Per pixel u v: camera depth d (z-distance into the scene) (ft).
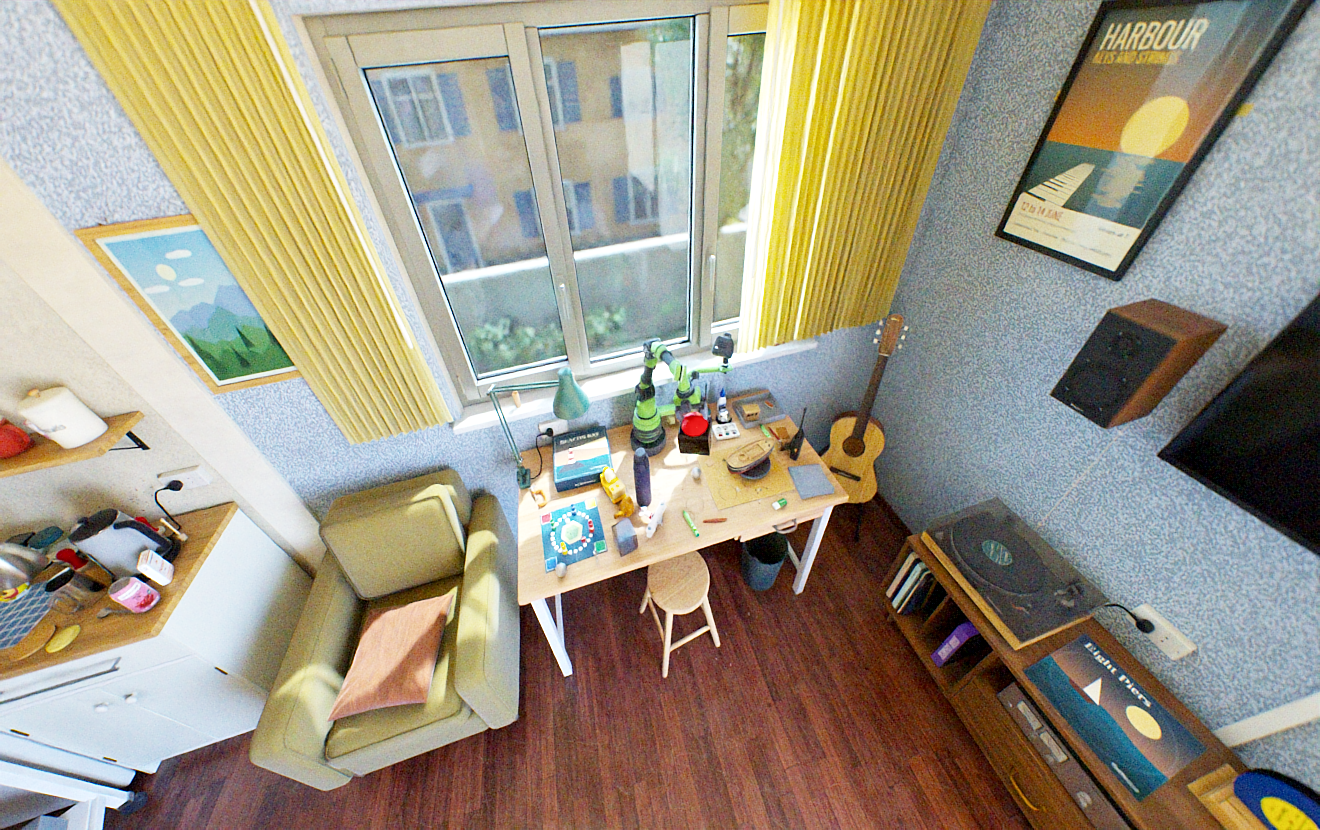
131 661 4.353
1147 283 3.799
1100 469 4.412
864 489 7.281
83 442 4.066
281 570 5.895
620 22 3.973
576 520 5.187
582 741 5.580
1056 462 4.818
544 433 6.002
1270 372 3.077
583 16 3.804
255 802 5.342
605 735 5.611
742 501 5.231
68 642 4.077
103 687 4.456
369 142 3.839
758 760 5.306
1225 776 3.562
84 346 3.988
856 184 5.111
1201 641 3.878
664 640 5.735
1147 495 4.070
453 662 5.073
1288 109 2.937
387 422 5.122
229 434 4.803
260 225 3.655
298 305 4.149
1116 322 3.520
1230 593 3.636
